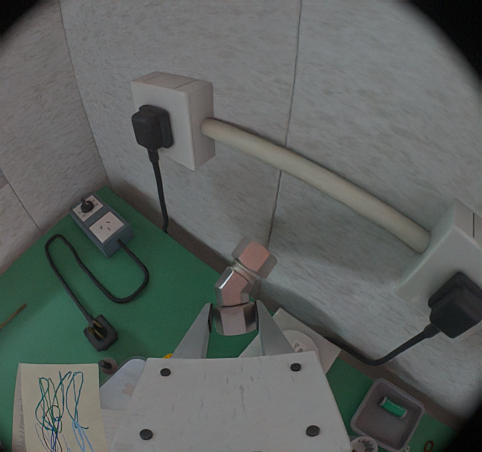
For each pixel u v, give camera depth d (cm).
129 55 25.2
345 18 10.6
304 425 9.5
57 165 45.2
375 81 12.5
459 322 11.7
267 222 29.8
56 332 33.9
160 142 24.5
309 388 11.8
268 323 22.1
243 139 21.6
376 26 9.7
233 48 17.4
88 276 39.9
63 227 46.1
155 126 22.8
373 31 10.1
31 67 28.9
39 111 35.5
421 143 12.9
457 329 12.0
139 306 37.0
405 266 19.0
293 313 39.6
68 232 45.3
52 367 30.4
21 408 25.6
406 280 16.6
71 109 40.8
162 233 44.7
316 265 28.6
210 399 11.8
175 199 41.6
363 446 21.9
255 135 21.9
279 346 18.7
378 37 10.2
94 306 36.8
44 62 30.3
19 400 26.3
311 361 13.8
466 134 9.9
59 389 28.5
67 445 23.3
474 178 11.0
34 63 28.8
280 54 15.5
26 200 42.8
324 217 23.5
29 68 28.7
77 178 51.0
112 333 32.1
